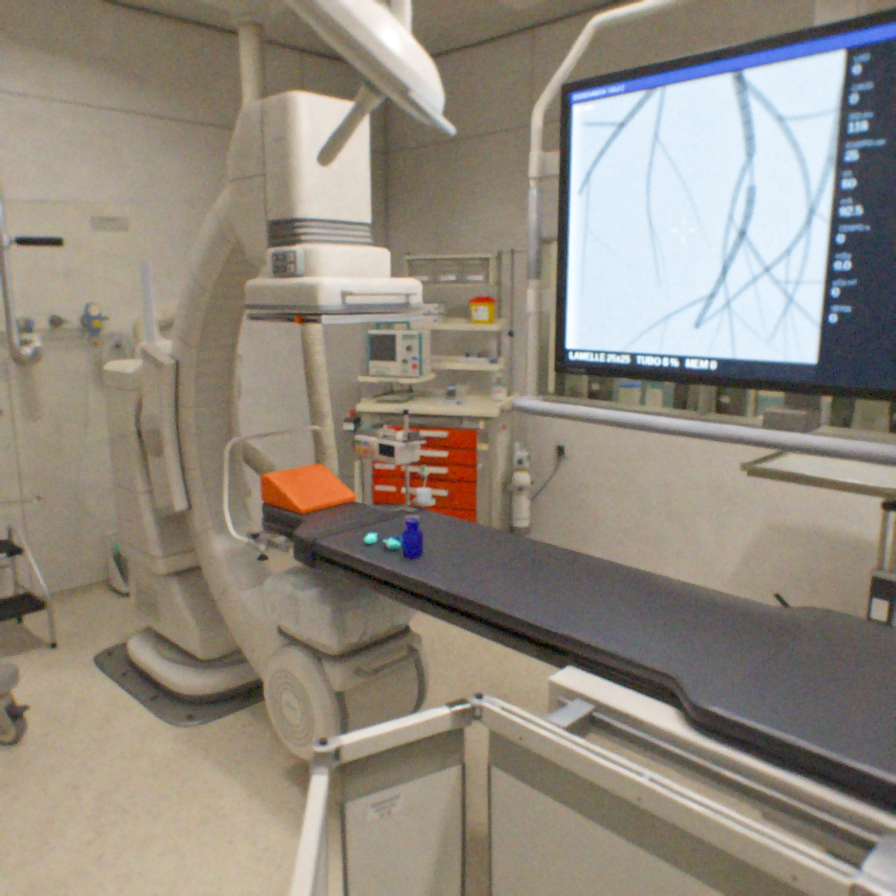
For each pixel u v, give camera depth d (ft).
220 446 10.124
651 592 6.110
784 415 5.794
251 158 7.732
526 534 14.341
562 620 5.596
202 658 10.305
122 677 10.693
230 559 9.845
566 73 6.879
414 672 8.586
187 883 6.994
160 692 10.291
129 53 12.917
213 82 14.008
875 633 5.367
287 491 8.434
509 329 15.239
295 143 7.260
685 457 12.964
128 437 10.411
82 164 12.640
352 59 3.474
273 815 7.899
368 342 14.005
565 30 13.407
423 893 5.104
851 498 11.205
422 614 12.803
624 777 4.237
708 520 12.834
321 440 9.793
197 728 9.476
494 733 4.990
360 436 8.863
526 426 15.288
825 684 4.678
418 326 14.411
